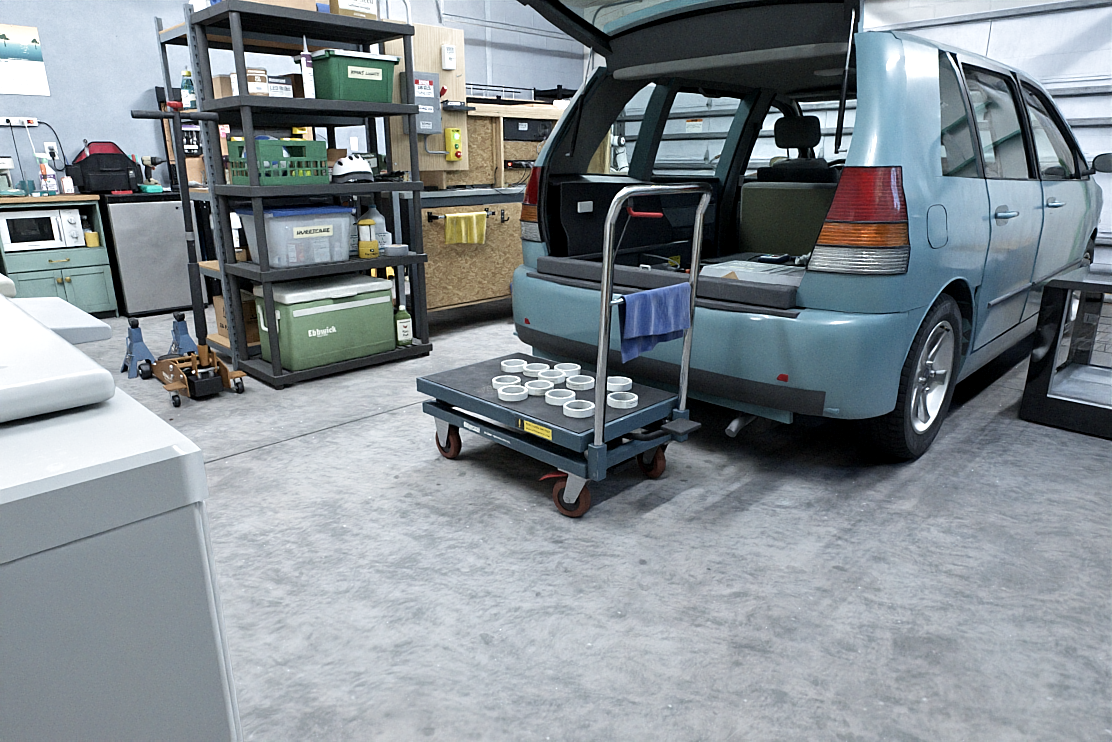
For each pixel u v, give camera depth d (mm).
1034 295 3288
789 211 3794
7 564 311
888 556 1938
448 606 1734
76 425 381
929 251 2168
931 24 5638
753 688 1458
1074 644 1583
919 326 2242
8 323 525
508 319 4869
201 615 377
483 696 1442
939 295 2411
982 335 2794
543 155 2970
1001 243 2677
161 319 4950
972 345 2745
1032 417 2892
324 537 2058
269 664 1538
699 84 3477
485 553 1967
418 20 6729
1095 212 3968
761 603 1737
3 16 4620
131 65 5171
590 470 2032
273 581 1843
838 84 3745
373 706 1418
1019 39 5307
